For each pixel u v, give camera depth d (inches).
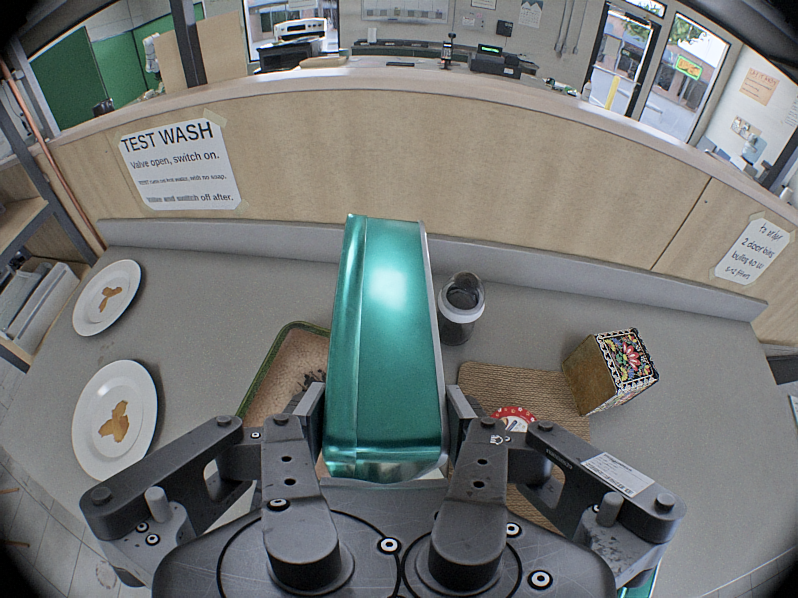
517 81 76.45
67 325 18.41
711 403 16.79
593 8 93.07
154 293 21.49
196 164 18.35
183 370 17.60
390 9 113.41
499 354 19.81
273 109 15.35
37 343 20.61
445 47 72.16
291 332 15.93
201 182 19.64
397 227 7.42
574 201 17.94
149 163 18.07
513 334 20.82
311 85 14.03
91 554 25.85
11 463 29.48
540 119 14.29
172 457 2.32
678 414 16.55
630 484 2.09
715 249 17.69
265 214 21.94
